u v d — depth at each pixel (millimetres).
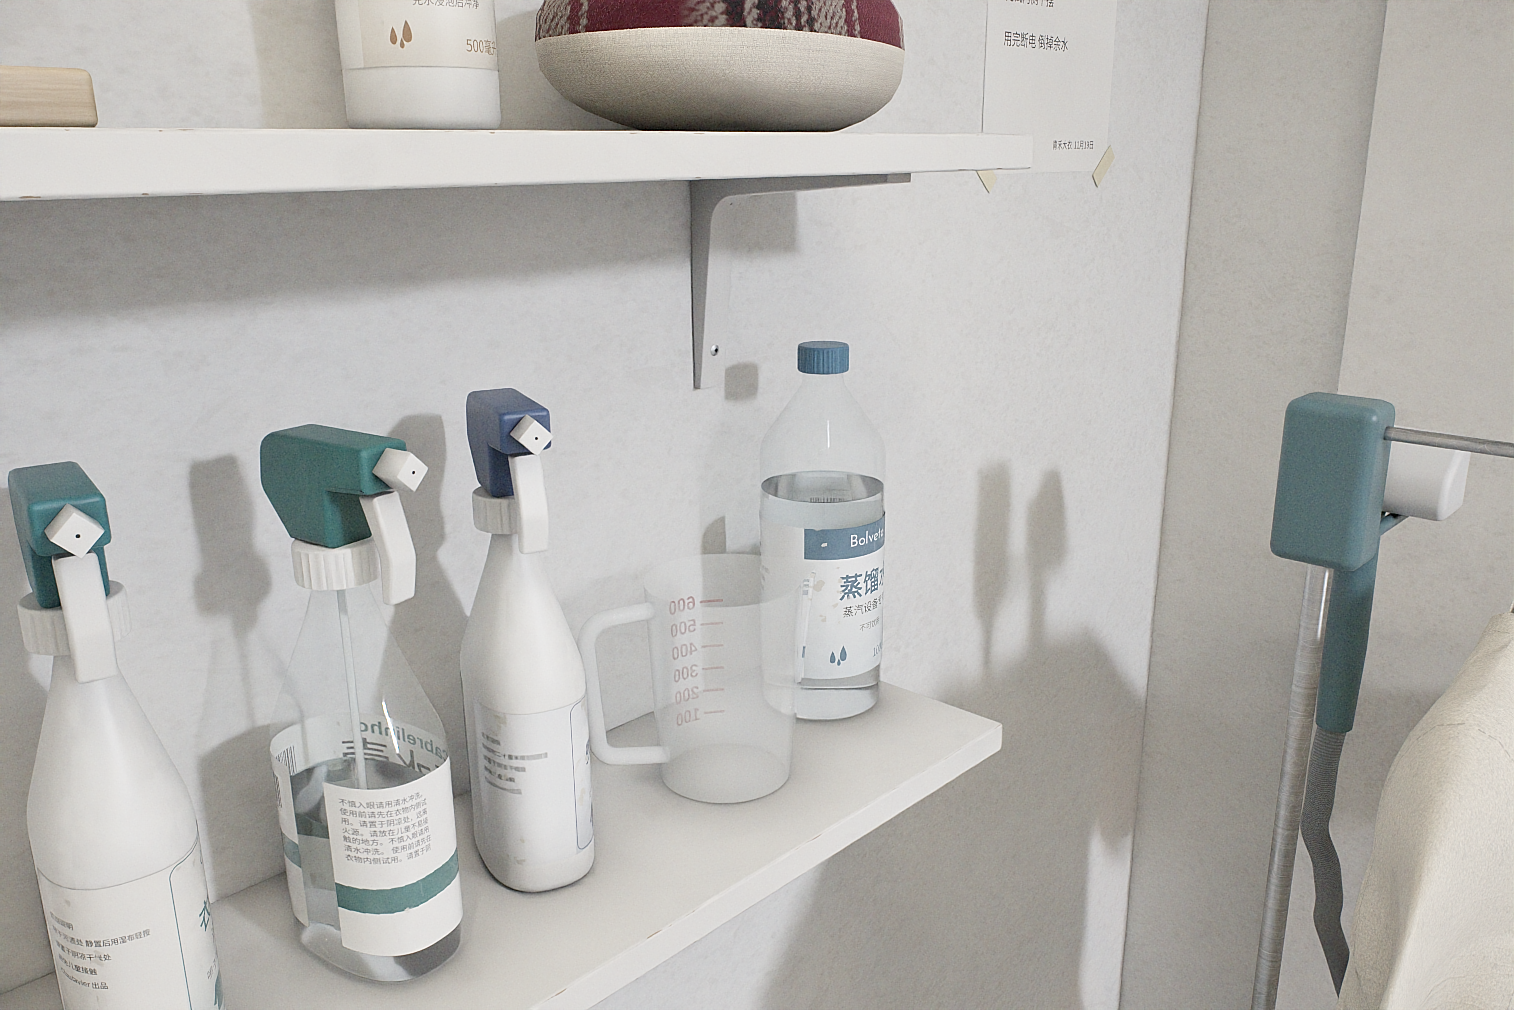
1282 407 1270
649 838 682
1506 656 718
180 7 538
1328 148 1186
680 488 819
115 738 467
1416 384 1132
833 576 783
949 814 1164
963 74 959
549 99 686
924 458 1021
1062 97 1068
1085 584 1279
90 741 463
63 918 466
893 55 662
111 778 463
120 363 548
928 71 927
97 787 461
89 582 436
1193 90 1245
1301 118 1198
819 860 688
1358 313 1155
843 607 791
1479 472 1111
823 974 1058
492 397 596
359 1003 551
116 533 560
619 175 494
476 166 445
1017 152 698
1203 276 1299
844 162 592
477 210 666
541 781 610
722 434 839
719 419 834
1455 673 1162
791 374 879
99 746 464
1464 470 894
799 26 571
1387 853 719
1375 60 1142
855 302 916
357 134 410
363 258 623
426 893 552
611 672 805
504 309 690
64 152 348
